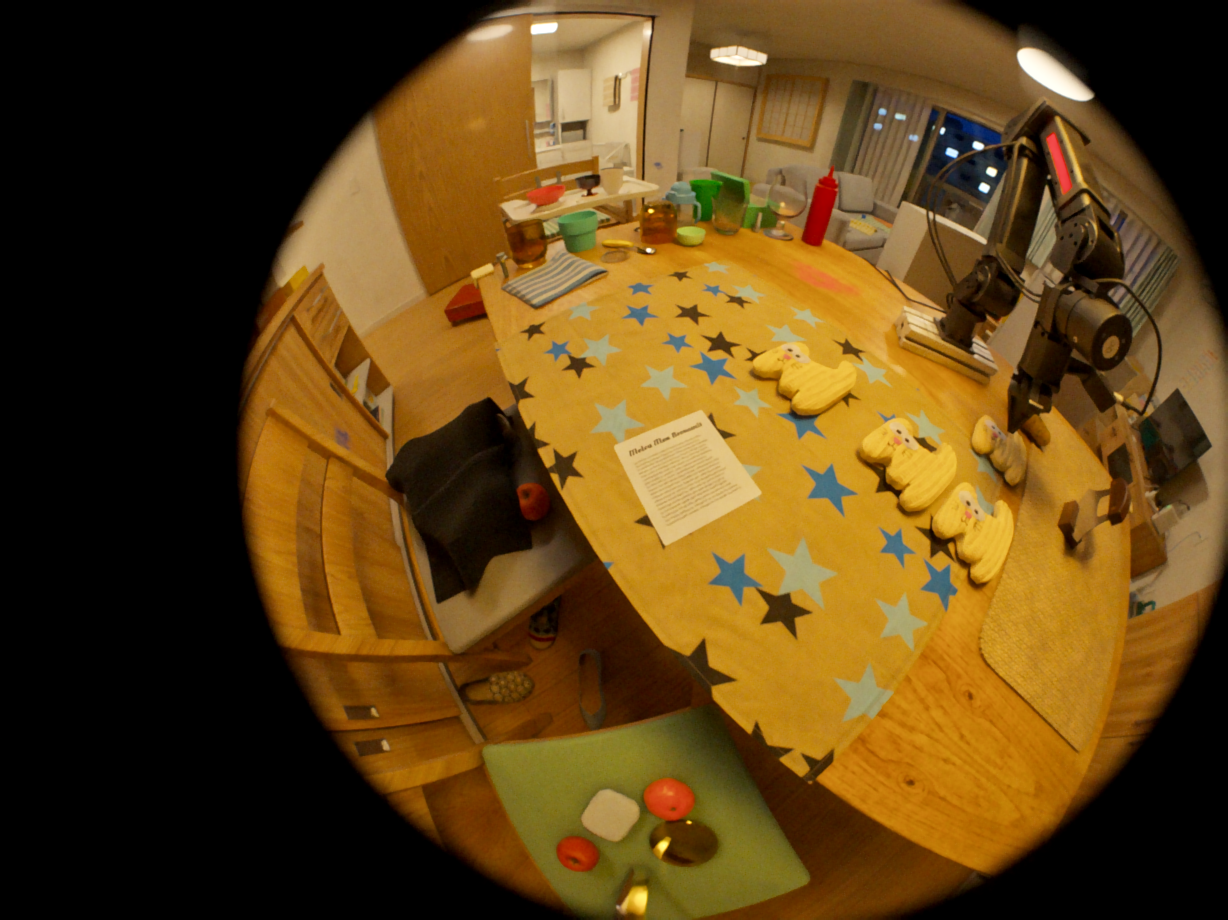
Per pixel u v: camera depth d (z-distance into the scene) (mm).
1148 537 740
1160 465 850
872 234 1930
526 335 357
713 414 320
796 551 252
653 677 695
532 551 447
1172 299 914
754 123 3523
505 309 390
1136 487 939
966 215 3473
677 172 2380
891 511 284
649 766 293
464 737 388
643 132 1791
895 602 234
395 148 571
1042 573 255
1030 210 234
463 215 1348
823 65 2155
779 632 213
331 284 782
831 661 203
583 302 410
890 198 3062
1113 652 182
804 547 254
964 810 110
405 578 586
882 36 1009
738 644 205
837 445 320
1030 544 276
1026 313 953
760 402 338
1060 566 261
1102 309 137
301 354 322
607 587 816
